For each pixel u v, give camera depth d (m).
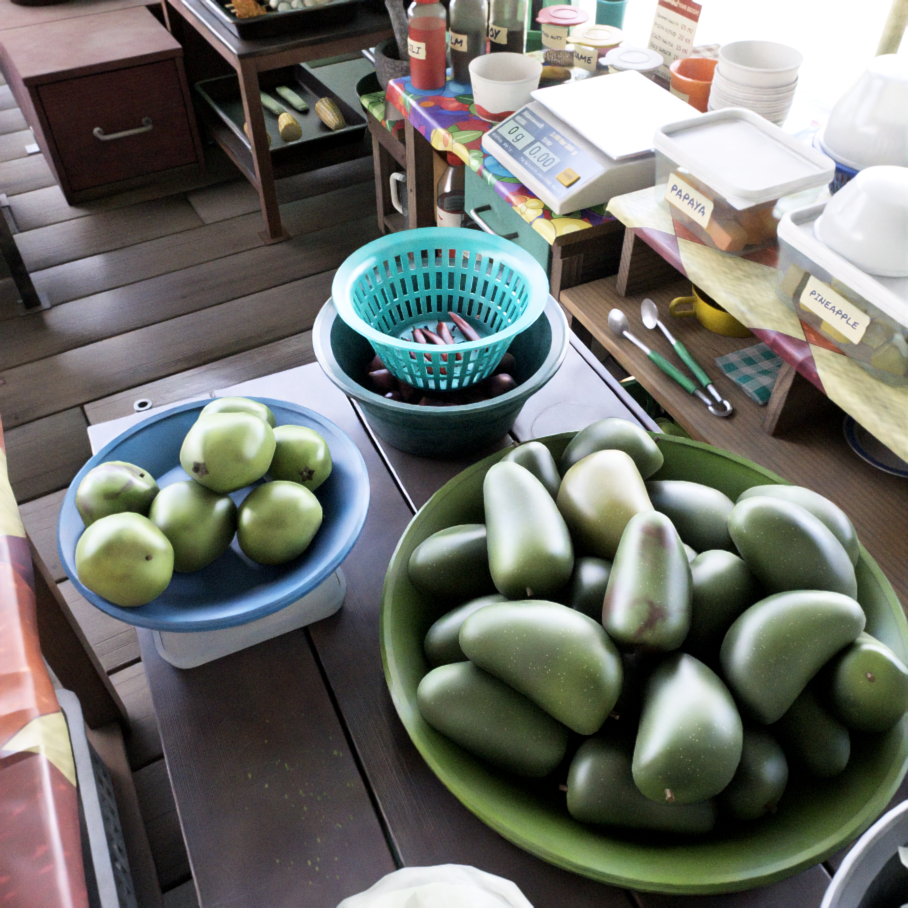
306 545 0.645
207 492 0.635
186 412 0.746
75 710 0.899
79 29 1.974
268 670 0.681
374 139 1.773
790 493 0.696
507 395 0.765
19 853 0.457
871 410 0.851
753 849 0.547
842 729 0.582
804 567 0.602
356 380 0.877
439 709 0.572
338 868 0.576
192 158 2.075
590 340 1.276
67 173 1.951
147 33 1.956
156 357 1.616
